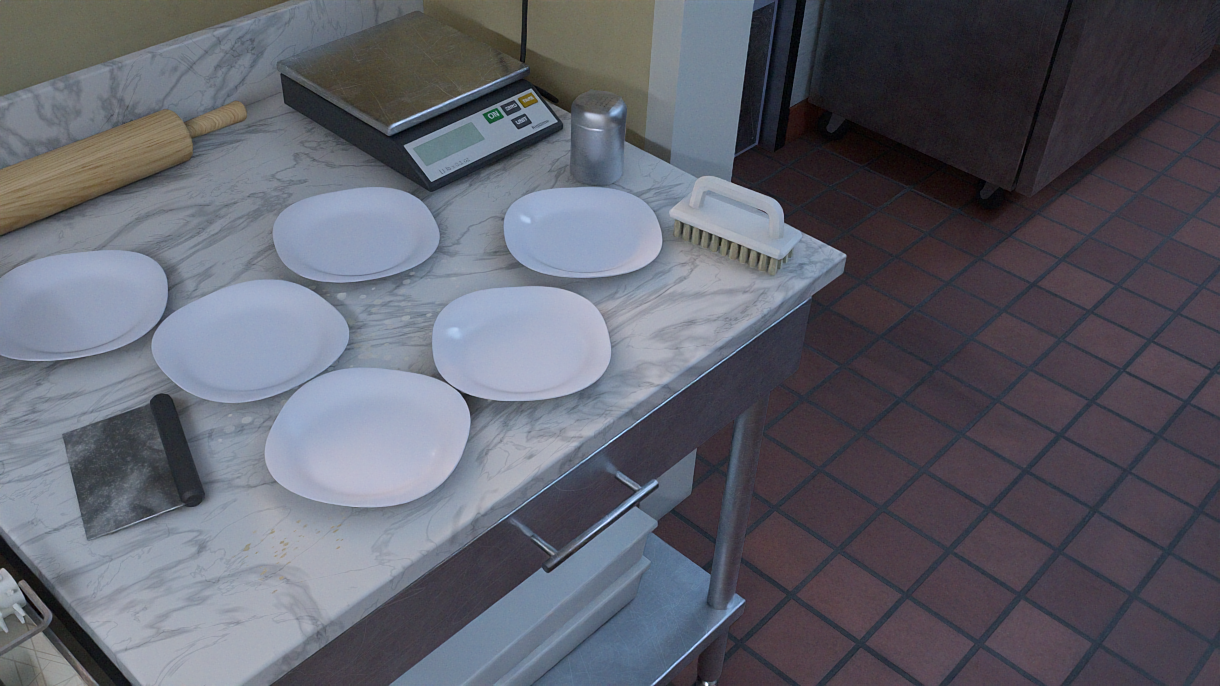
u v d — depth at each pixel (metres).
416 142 1.549
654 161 1.631
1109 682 2.122
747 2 1.751
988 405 2.668
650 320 1.367
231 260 1.417
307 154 1.604
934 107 3.172
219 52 1.620
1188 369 2.795
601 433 1.233
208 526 1.105
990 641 2.178
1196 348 2.857
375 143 1.567
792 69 3.320
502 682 1.693
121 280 1.369
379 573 1.073
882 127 3.314
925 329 2.865
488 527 1.155
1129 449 2.580
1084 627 2.212
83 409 1.215
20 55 1.722
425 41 1.708
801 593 2.242
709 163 1.882
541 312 1.358
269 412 1.224
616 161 1.565
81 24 1.768
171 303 1.351
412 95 1.587
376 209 1.499
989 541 2.361
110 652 1.008
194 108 1.632
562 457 1.198
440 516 1.127
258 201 1.514
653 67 1.733
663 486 2.310
